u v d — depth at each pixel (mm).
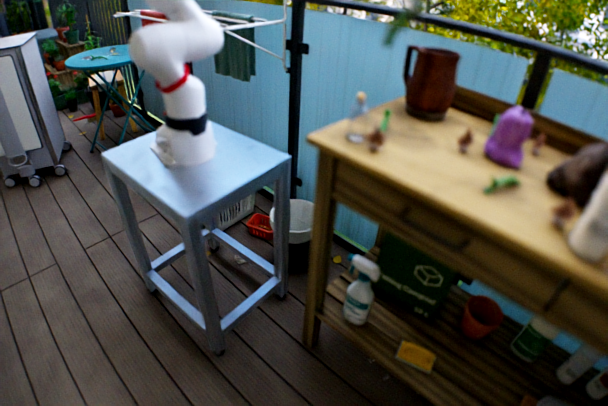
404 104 956
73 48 3106
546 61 766
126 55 1950
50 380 1034
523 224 535
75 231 1671
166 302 1370
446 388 881
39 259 1490
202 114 929
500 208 570
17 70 1633
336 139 748
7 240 1570
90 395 1016
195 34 805
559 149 790
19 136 1741
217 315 1067
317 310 1098
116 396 1028
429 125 845
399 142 754
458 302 1135
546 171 692
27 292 1327
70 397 998
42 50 3513
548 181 635
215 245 1605
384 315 1089
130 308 1328
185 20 793
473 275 623
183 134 926
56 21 4008
